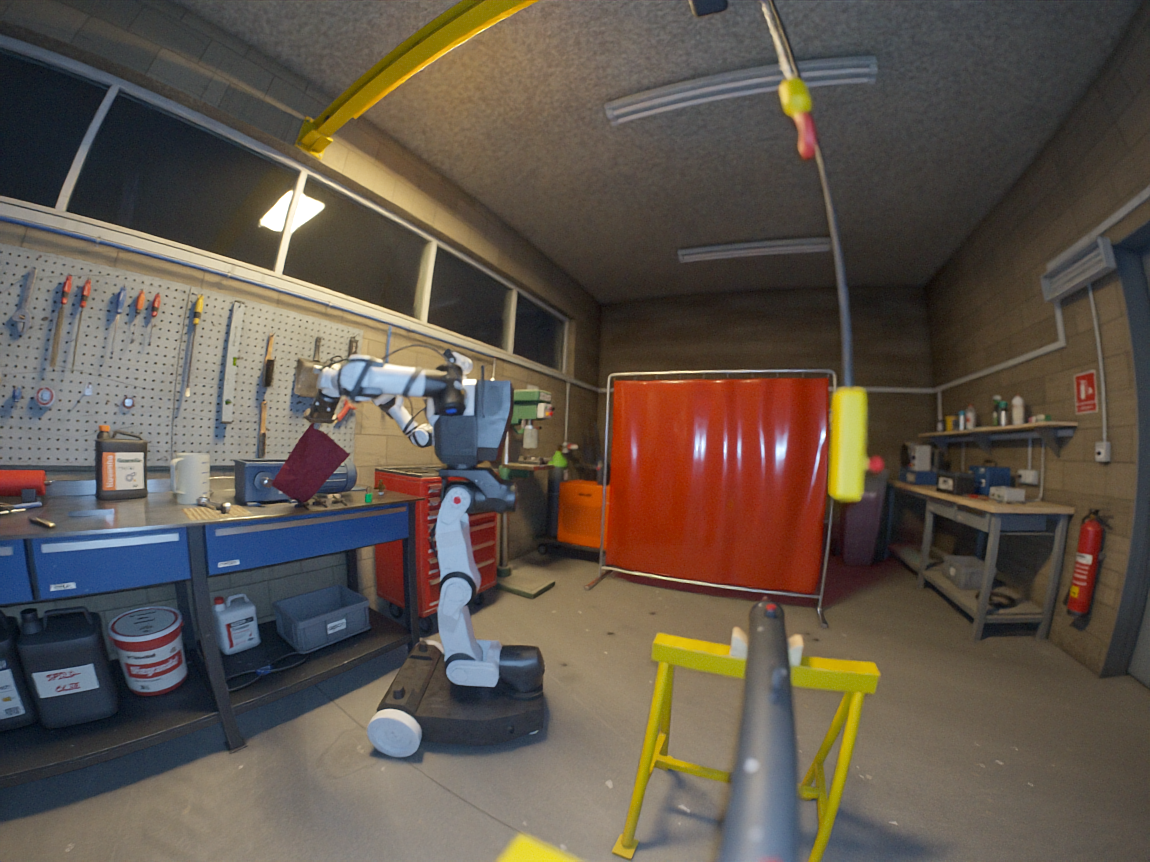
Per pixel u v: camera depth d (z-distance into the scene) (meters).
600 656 1.894
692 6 0.624
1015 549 1.796
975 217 2.018
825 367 3.976
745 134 1.932
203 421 1.271
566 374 4.404
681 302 4.815
